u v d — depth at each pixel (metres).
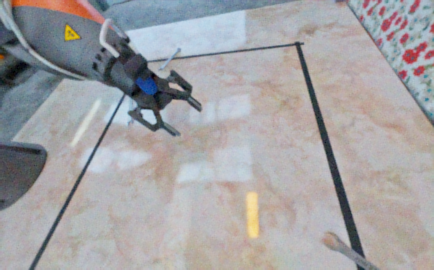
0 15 0.206
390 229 0.246
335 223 0.263
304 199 0.289
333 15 0.560
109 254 0.306
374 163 0.297
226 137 0.389
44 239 0.346
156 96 0.291
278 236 0.269
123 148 0.434
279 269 0.248
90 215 0.354
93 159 0.435
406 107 0.340
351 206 0.271
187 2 3.028
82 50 0.240
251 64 0.510
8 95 2.491
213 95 0.472
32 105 2.196
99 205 0.362
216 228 0.293
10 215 0.394
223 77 0.504
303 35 0.535
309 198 0.289
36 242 0.346
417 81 0.342
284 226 0.275
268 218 0.285
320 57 0.466
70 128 0.522
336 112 0.366
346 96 0.382
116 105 0.537
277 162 0.333
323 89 0.406
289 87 0.431
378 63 0.414
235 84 0.478
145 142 0.430
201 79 0.521
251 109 0.418
